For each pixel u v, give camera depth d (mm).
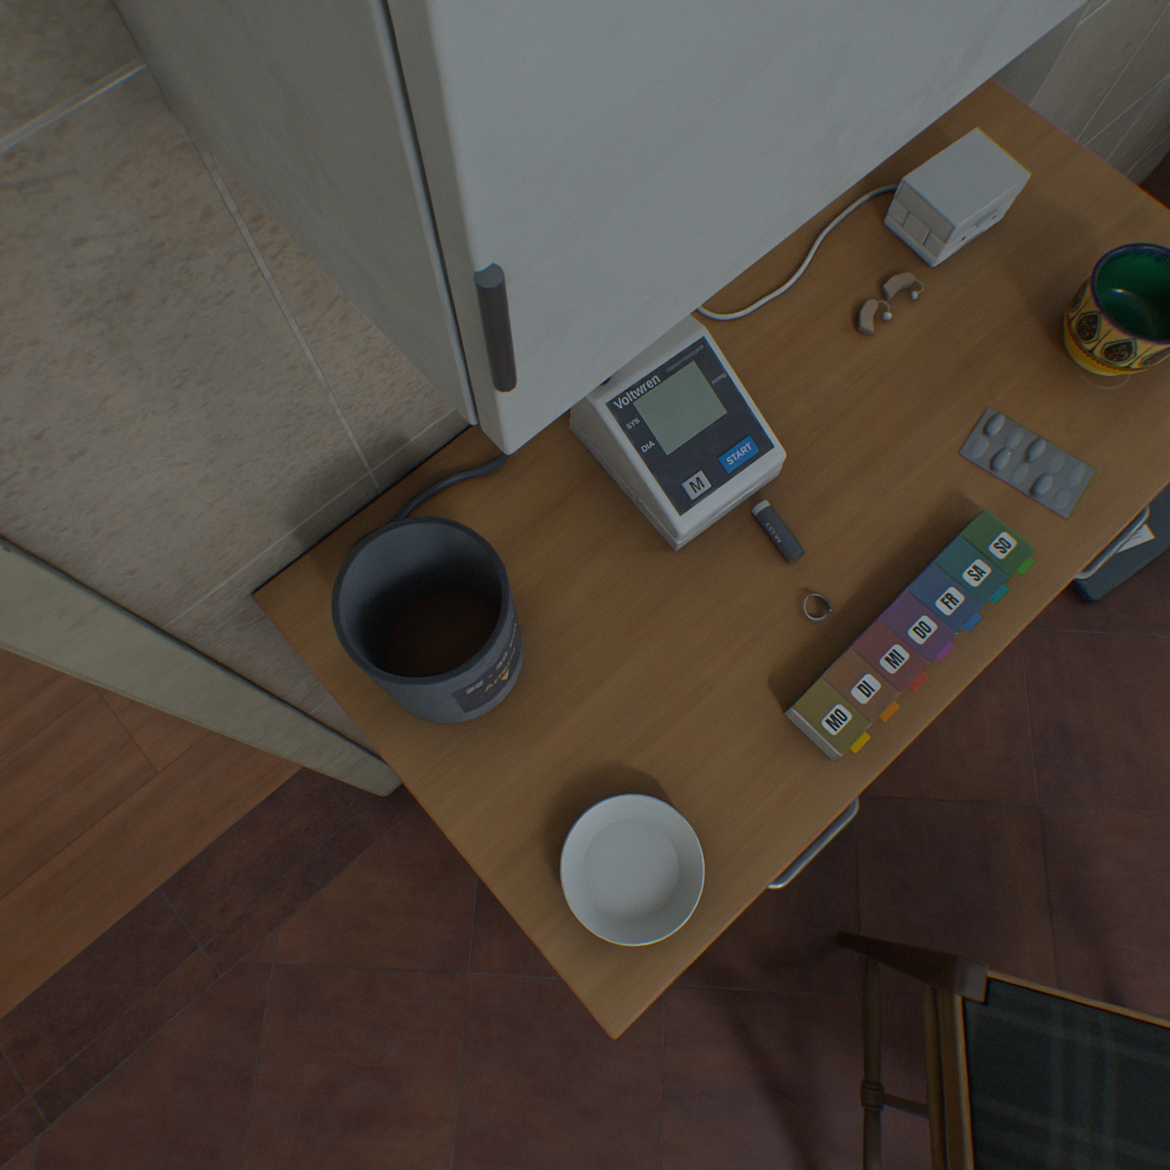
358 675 622
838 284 727
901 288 723
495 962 1348
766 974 1345
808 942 1359
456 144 164
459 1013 1325
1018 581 647
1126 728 1467
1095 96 1009
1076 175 764
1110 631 1519
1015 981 930
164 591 564
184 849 1397
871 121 289
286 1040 1312
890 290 716
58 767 1435
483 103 160
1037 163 768
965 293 725
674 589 643
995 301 723
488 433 284
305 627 632
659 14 176
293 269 434
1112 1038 897
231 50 225
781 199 285
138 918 1364
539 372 256
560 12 157
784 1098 1292
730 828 591
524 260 207
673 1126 1280
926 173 699
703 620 636
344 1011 1325
